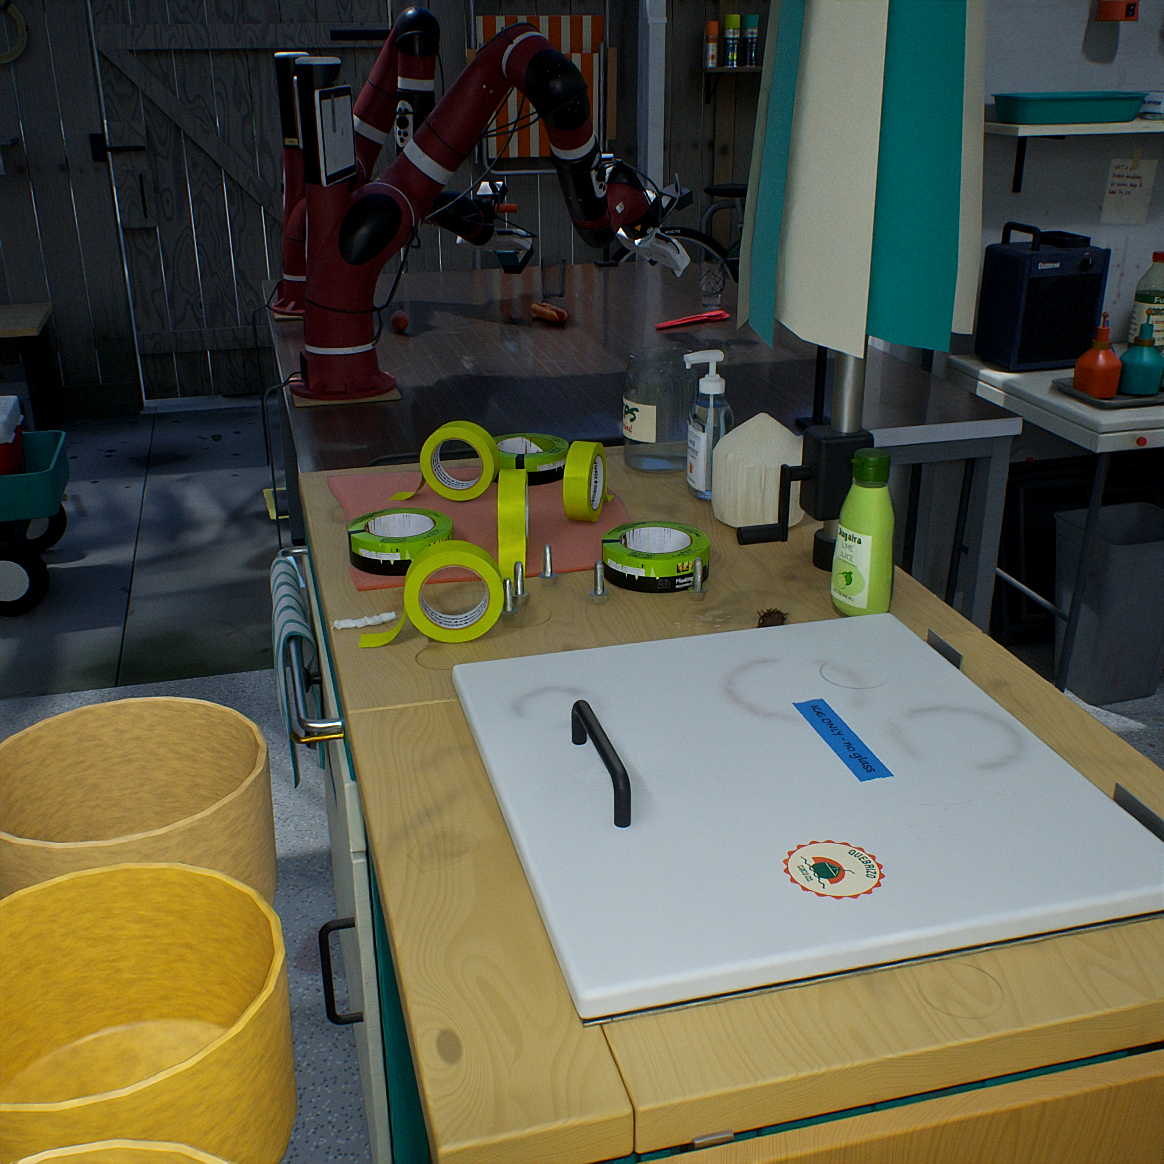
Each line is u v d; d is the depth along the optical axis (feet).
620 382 8.692
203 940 1.414
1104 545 9.459
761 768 3.242
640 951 2.599
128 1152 1.043
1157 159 10.313
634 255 18.958
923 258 3.973
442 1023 2.545
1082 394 8.944
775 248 4.075
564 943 2.629
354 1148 6.095
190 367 18.053
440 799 3.291
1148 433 8.683
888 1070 2.467
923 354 10.249
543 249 18.583
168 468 15.728
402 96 10.361
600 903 2.744
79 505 14.508
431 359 9.350
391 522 4.884
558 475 5.604
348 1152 6.073
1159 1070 2.564
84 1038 1.438
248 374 18.289
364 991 4.210
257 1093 1.212
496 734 3.410
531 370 9.021
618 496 5.435
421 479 5.341
